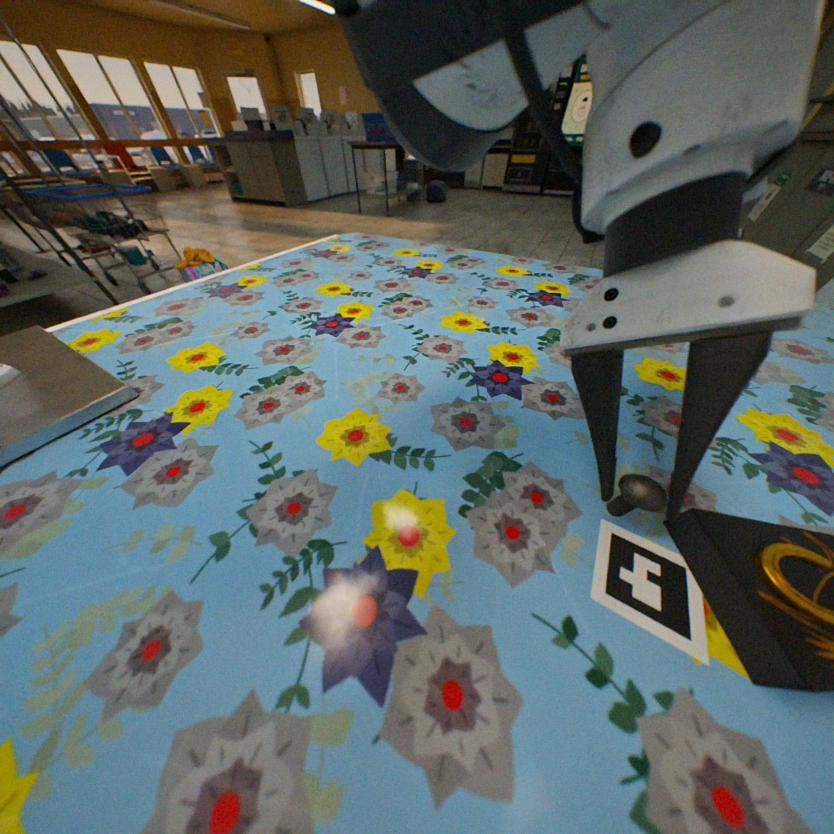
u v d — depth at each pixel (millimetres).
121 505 225
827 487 234
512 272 605
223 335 418
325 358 373
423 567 192
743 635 155
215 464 253
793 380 336
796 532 178
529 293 524
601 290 176
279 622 171
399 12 113
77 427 285
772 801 124
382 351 385
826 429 280
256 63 6896
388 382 336
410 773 130
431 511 221
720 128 113
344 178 5888
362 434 278
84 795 126
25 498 230
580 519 216
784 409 300
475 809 123
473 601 178
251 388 330
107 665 157
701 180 128
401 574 189
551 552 199
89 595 181
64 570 192
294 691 149
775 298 123
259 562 195
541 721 141
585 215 166
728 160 123
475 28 110
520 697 147
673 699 147
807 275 117
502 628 168
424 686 151
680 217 134
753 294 127
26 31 4723
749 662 152
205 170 7493
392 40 122
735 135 114
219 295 524
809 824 120
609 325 176
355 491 233
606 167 143
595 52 145
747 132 113
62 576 189
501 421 290
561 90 4746
